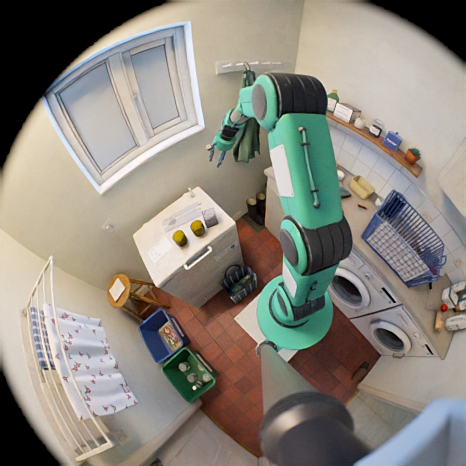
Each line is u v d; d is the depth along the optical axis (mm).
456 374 510
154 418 670
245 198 1870
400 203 886
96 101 262
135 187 842
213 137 987
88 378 270
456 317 692
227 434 1205
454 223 712
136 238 984
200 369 1414
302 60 638
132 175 762
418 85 307
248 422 1281
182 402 1083
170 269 921
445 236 826
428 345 837
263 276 1831
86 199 583
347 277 1200
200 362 1287
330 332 1653
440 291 892
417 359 1002
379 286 1021
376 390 1131
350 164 1175
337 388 1437
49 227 417
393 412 1273
